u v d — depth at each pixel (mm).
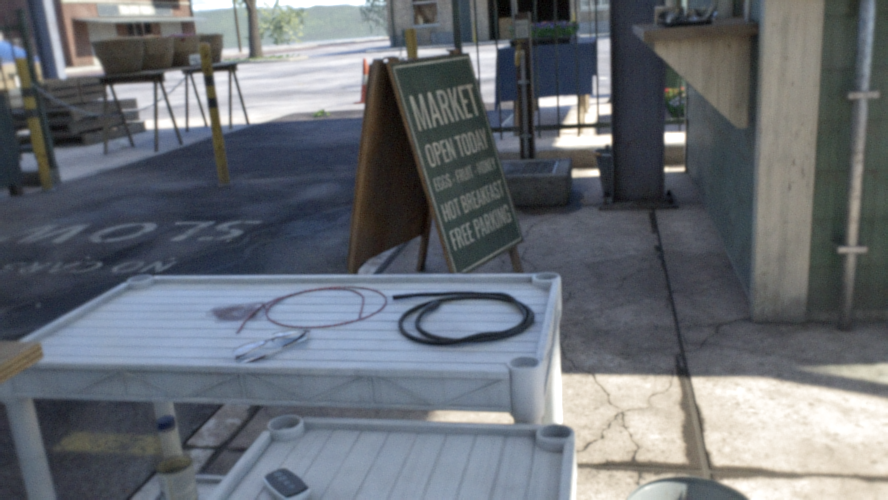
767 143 2351
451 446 996
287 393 1095
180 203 5103
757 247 2443
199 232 4273
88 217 4882
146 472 1892
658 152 4077
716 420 1938
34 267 3814
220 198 5169
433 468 952
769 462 1744
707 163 3804
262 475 962
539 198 4276
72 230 4551
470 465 950
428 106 2650
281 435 1038
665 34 2421
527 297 1318
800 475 1696
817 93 2284
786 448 1793
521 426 1008
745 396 2045
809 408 1961
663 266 3149
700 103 4051
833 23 2239
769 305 2486
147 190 5660
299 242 3911
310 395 1092
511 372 1021
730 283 2885
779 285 2463
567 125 5302
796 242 2415
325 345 1178
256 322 1296
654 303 2742
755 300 2491
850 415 1914
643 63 3968
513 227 2975
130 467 1920
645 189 4144
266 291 1451
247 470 975
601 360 2319
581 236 3645
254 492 927
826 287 2448
